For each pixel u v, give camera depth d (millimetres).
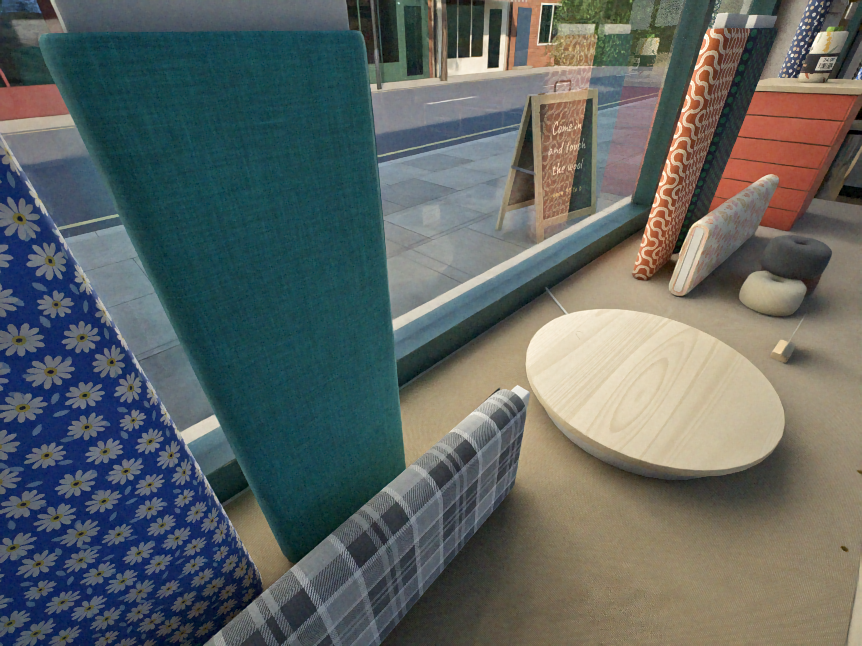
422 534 396
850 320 917
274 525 461
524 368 815
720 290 1041
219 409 350
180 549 365
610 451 570
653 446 567
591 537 534
